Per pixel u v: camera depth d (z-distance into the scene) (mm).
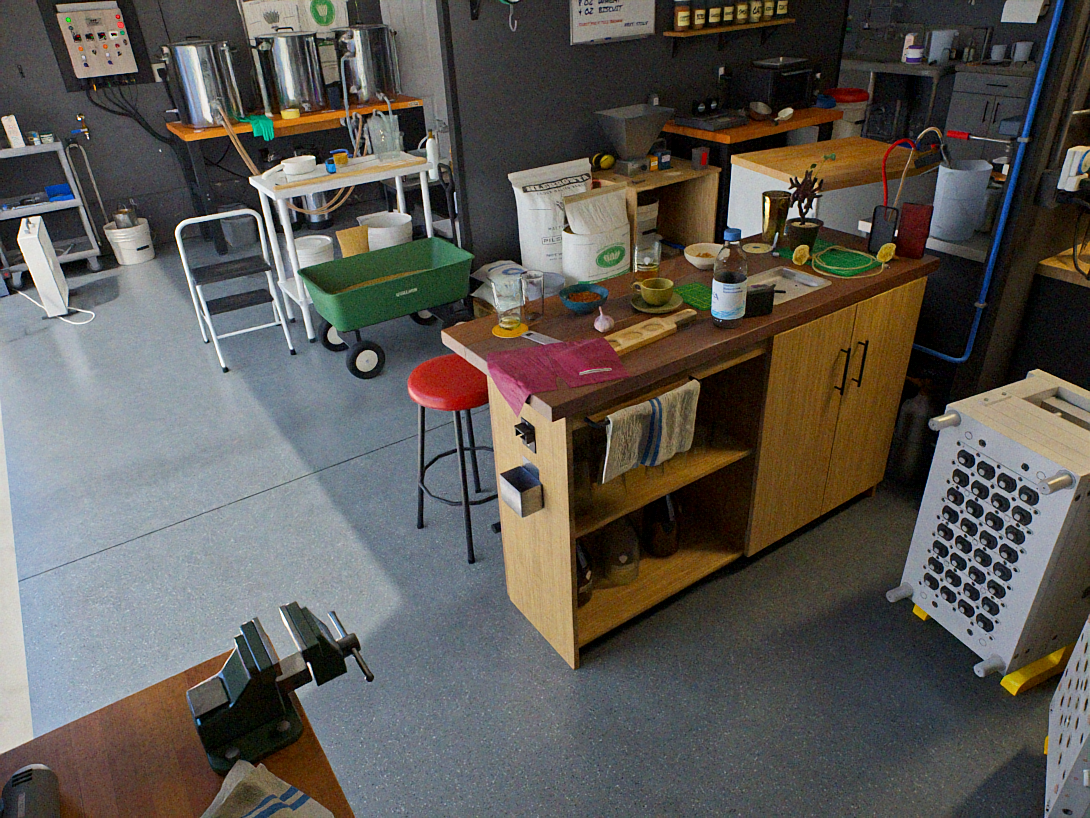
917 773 1928
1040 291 2468
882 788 1899
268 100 5842
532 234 4218
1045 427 1859
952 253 2741
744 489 2417
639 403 1941
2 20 5090
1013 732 2012
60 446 3510
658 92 4633
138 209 5920
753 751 2004
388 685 2249
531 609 2391
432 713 2157
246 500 3075
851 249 2525
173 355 4293
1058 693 1873
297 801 979
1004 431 1853
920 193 3470
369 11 6333
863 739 2017
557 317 2183
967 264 2720
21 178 5492
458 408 2421
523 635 2388
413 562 2705
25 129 5391
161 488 3178
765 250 2563
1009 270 2353
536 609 2356
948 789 1888
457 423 2474
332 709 2186
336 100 5831
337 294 3627
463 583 2601
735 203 3821
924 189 3468
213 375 4052
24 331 4704
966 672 2183
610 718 2113
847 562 2592
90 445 3503
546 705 2160
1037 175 2211
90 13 5132
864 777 1926
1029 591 1881
